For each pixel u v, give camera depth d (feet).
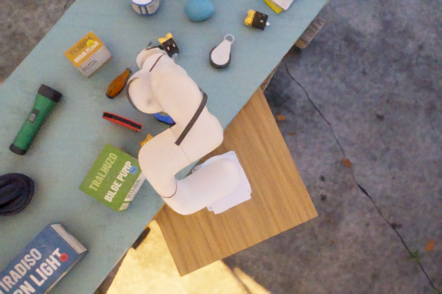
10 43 7.124
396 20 7.270
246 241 4.535
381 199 7.000
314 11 4.571
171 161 3.096
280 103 7.111
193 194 3.644
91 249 4.314
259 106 4.665
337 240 6.930
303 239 6.922
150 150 3.098
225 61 4.429
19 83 4.450
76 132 4.415
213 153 4.611
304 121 7.092
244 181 4.345
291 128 7.078
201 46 4.517
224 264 6.867
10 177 4.198
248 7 4.562
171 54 4.415
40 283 3.991
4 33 7.138
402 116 7.126
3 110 4.423
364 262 6.906
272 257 6.889
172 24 4.532
